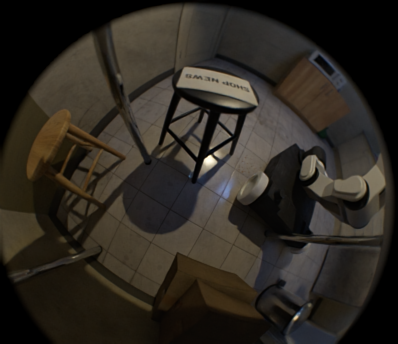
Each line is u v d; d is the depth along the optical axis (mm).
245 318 242
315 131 961
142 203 627
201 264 590
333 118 556
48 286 137
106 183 606
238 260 663
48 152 164
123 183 622
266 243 701
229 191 701
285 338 275
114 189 611
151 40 258
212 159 709
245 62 868
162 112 706
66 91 172
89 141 351
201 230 654
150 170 652
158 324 368
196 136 714
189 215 654
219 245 658
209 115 303
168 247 620
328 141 1083
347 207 191
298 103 809
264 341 318
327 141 1101
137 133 381
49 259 236
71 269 322
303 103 755
